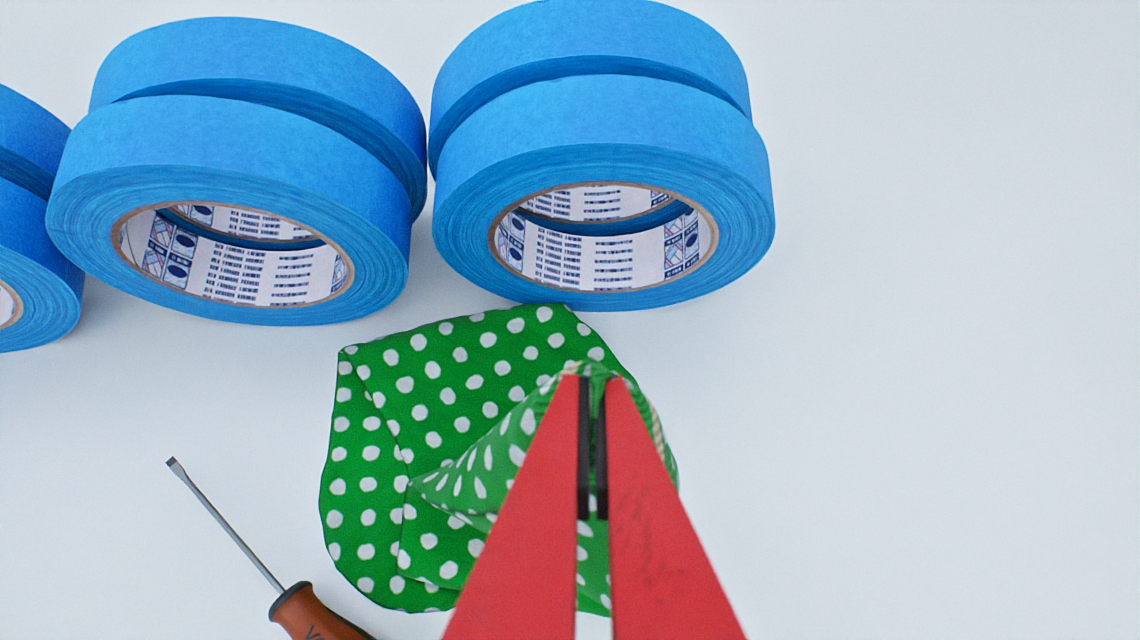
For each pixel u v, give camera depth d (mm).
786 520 299
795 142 367
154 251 290
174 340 330
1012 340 327
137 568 294
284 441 313
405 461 305
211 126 228
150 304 337
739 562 293
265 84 238
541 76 245
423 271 342
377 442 310
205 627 285
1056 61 385
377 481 304
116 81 242
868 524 298
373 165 259
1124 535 296
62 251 270
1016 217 350
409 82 382
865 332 329
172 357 327
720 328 330
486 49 251
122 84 239
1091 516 298
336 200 241
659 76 245
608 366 321
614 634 94
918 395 318
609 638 283
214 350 328
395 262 278
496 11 400
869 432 312
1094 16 397
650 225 330
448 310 334
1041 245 345
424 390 313
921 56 387
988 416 314
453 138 258
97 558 295
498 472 197
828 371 322
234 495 304
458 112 261
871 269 341
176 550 296
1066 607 286
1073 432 311
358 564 292
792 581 290
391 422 309
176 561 295
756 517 300
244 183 231
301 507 302
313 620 267
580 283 314
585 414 139
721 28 394
